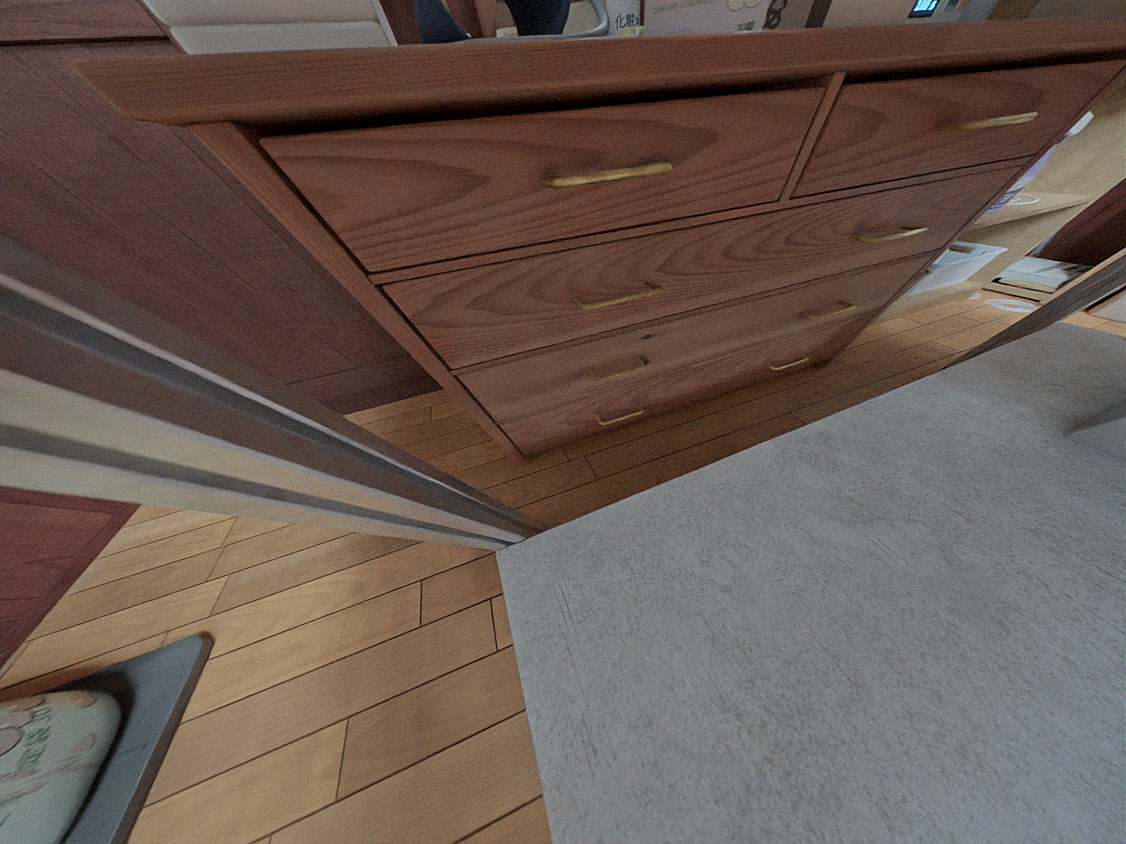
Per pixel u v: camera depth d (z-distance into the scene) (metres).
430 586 0.496
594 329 0.381
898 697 0.236
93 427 0.068
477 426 0.785
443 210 0.220
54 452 0.072
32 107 0.386
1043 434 0.407
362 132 0.175
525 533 0.370
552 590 0.316
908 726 0.225
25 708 0.342
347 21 0.165
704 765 0.219
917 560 0.307
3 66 0.359
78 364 0.065
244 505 0.111
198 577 0.543
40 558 0.536
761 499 0.373
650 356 0.478
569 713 0.246
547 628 0.291
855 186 0.348
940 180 0.379
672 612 0.292
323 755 0.361
